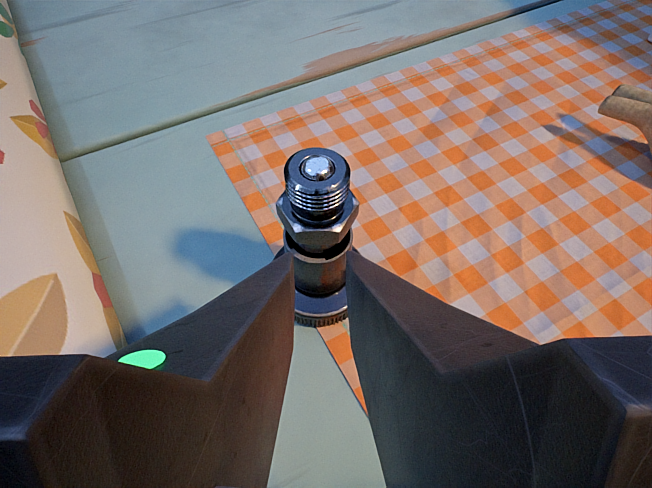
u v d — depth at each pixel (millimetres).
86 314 128
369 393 80
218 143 190
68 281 133
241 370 57
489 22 256
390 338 64
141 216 166
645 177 182
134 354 52
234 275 152
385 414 70
